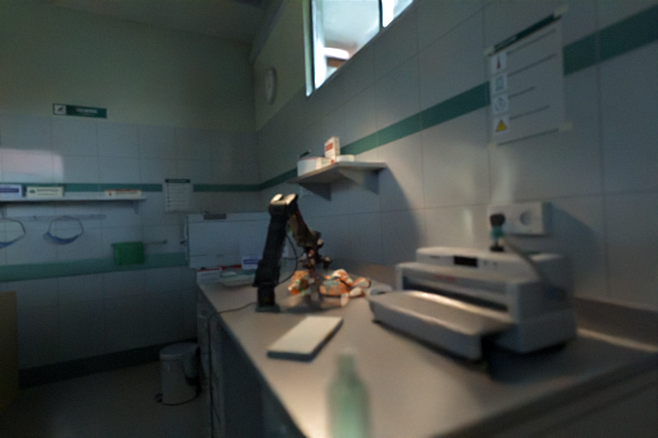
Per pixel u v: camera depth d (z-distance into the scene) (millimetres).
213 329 1536
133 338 3062
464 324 702
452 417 506
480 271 864
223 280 1812
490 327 677
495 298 759
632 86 769
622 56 784
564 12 887
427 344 794
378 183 1637
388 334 873
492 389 581
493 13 1065
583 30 850
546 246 945
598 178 831
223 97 3442
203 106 3359
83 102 2952
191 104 3313
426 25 1320
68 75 2914
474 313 777
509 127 1028
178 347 2475
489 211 1052
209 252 2548
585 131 852
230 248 2613
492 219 1016
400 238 1507
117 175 3040
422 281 967
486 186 1106
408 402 551
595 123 833
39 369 2788
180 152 3261
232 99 3479
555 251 924
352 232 1878
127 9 2970
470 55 1144
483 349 752
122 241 3043
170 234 3206
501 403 538
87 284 2930
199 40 3361
